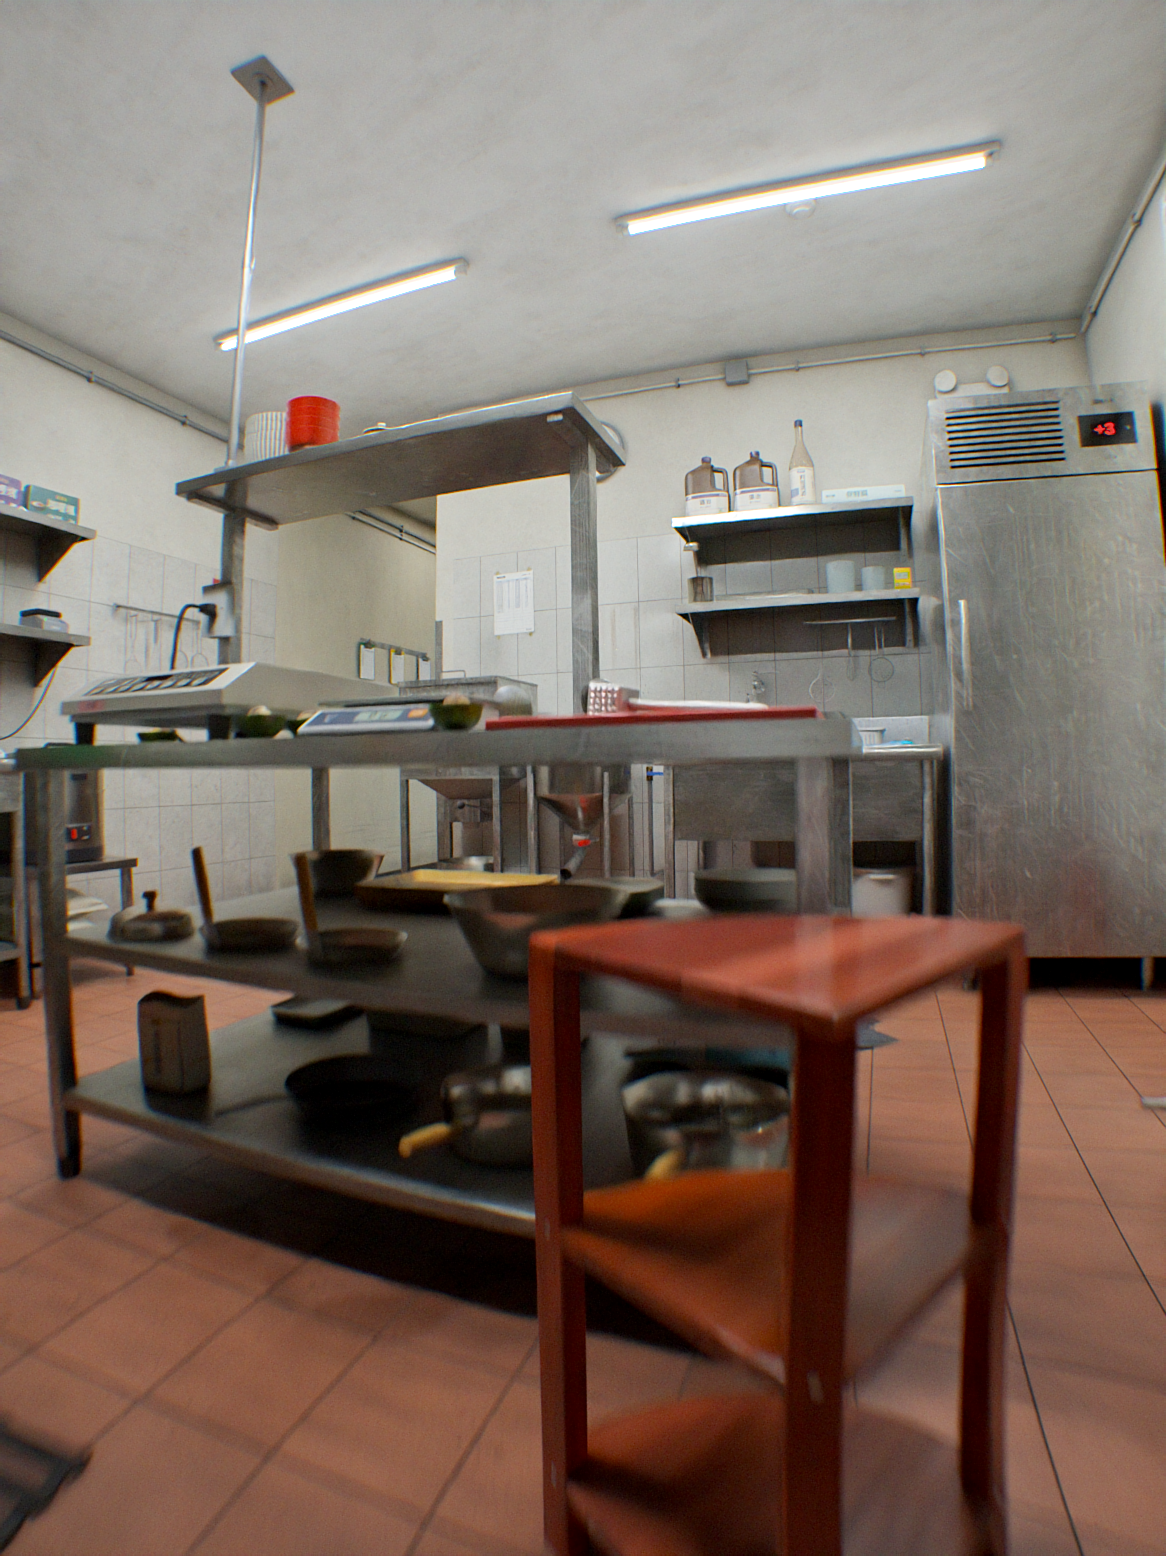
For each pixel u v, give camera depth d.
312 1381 0.835
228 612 1.706
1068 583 2.277
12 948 2.225
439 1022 1.663
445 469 1.590
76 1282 0.993
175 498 3.595
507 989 1.031
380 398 3.749
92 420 3.135
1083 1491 0.677
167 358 3.192
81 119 1.906
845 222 2.440
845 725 0.814
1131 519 2.211
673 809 2.861
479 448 1.487
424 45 1.749
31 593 2.887
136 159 2.053
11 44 1.703
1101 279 2.630
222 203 2.267
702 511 3.242
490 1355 0.889
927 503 2.832
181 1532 0.657
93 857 2.614
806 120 1.999
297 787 4.425
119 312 2.809
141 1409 0.786
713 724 0.863
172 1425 0.766
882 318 3.035
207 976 1.146
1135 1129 1.376
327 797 2.048
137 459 3.372
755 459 3.199
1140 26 1.695
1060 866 2.261
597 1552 0.634
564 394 1.321
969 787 2.367
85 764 1.217
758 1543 0.558
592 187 2.297
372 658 5.121
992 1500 0.585
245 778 4.036
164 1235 1.120
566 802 3.158
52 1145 1.388
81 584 3.109
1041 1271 0.991
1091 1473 0.694
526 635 3.745
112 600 3.262
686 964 0.555
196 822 3.703
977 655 2.370
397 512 5.450
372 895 1.665
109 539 3.241
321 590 4.665
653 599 3.537
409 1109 1.286
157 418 3.472
